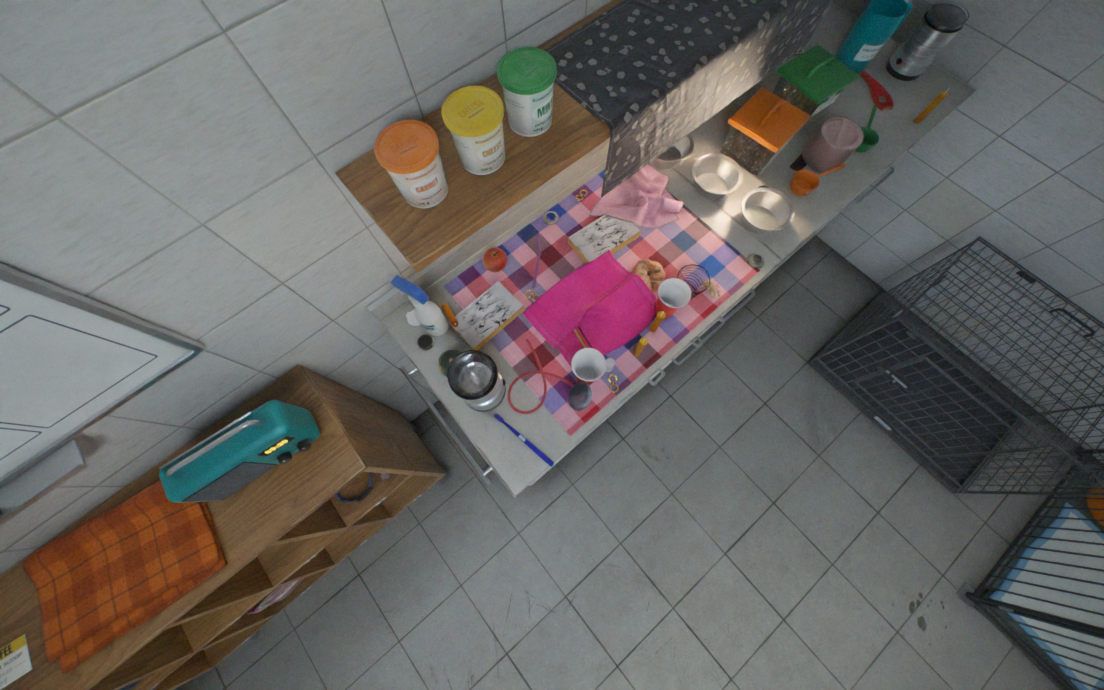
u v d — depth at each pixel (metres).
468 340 1.071
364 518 1.399
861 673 1.579
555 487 1.825
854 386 1.926
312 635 1.665
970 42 1.318
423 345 1.087
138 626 0.870
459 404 1.048
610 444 1.879
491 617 1.670
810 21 0.948
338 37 0.579
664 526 1.763
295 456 0.977
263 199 0.679
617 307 1.112
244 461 0.843
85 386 0.701
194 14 0.468
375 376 1.379
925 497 1.774
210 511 0.941
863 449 1.845
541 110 0.689
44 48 0.415
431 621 1.670
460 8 0.661
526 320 1.117
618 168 0.858
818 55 1.232
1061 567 1.666
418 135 0.618
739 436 1.877
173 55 0.481
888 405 1.893
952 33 1.218
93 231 0.557
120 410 0.801
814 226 1.191
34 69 0.421
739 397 1.934
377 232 0.902
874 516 1.755
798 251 2.178
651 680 1.588
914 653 1.595
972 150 1.481
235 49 0.514
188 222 0.629
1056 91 1.243
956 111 1.449
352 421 1.110
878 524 1.745
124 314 0.658
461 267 1.176
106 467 0.886
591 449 1.874
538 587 1.700
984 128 1.419
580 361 1.024
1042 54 1.219
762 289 2.112
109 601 0.866
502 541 1.760
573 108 0.757
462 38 0.701
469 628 1.659
